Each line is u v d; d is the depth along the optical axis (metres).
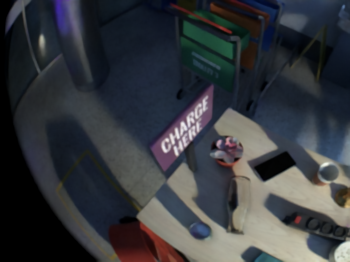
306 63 2.802
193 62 1.567
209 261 0.371
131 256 0.325
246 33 1.455
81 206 0.676
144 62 2.165
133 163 1.302
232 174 0.658
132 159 1.325
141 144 1.462
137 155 1.372
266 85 2.234
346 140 1.986
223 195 0.588
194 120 0.488
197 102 0.466
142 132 1.551
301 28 2.719
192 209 0.516
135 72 2.021
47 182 0.484
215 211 0.534
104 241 0.529
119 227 0.502
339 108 2.312
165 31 2.664
